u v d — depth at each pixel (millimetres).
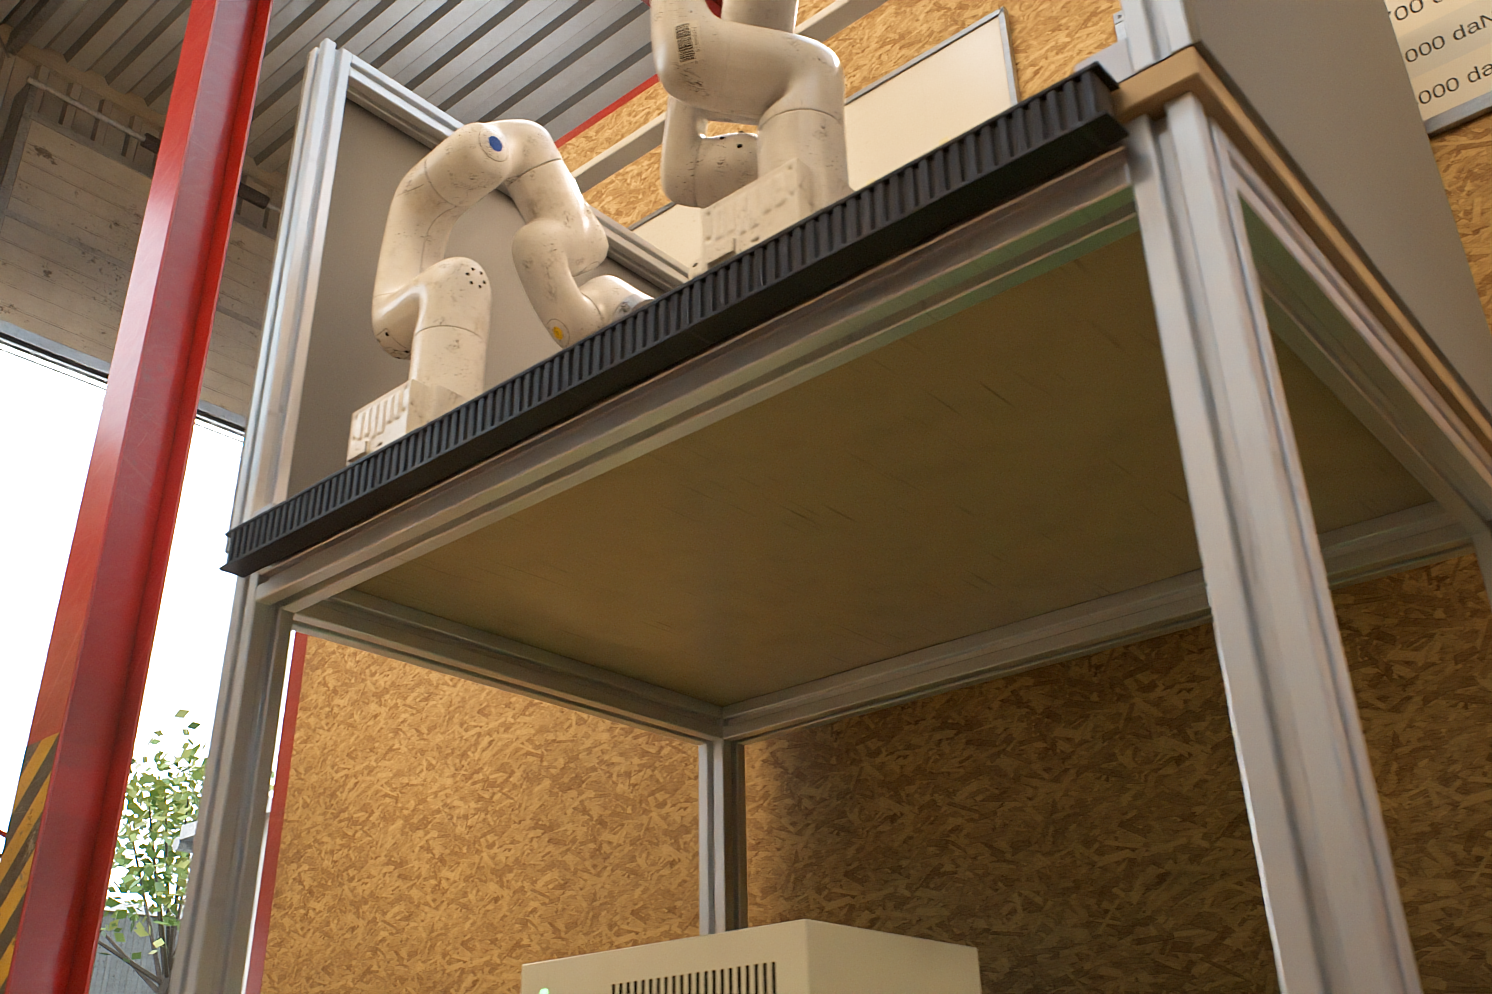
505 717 2491
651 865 2130
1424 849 1418
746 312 1024
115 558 3872
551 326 1669
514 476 1201
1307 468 1334
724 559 1497
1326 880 646
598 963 1315
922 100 2290
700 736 1939
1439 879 1400
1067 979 1625
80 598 3715
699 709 1936
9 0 7623
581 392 1123
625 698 1827
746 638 1723
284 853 2820
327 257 1746
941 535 1454
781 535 1443
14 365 7337
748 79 1199
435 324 1469
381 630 1556
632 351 1081
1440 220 1457
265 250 8541
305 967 2639
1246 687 701
